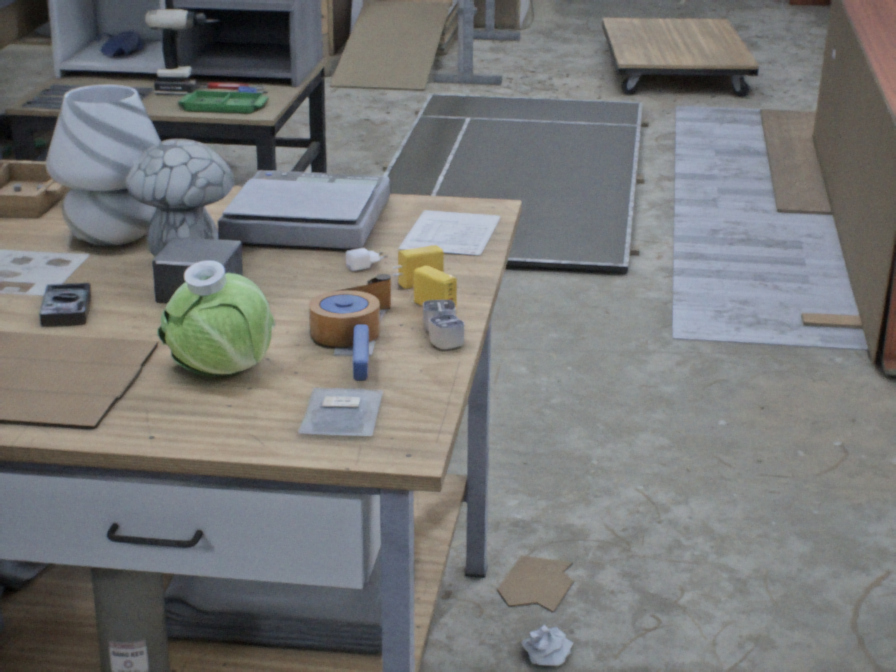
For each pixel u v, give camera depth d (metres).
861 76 4.883
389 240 2.782
